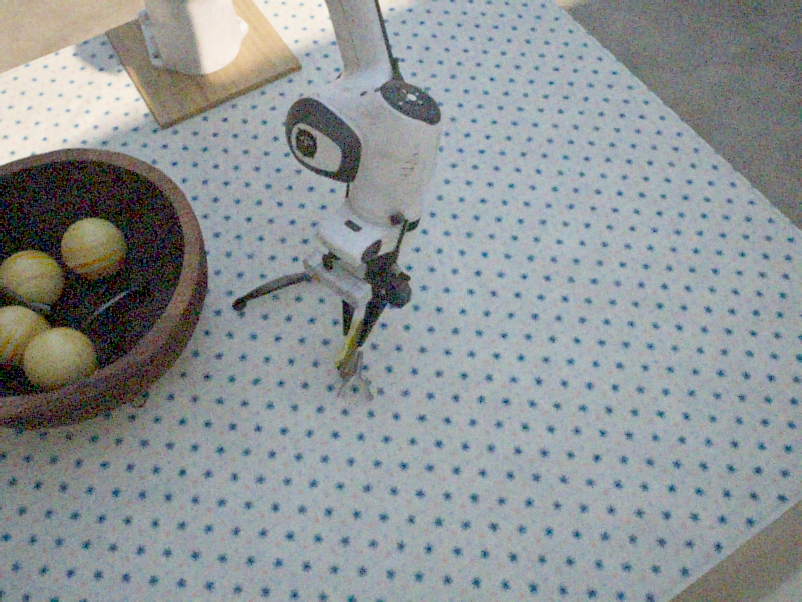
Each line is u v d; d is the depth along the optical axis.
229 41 1.203
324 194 1.099
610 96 1.193
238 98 1.197
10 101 1.198
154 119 1.176
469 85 1.207
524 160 1.128
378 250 0.780
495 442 0.908
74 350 0.831
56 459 0.901
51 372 0.817
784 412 0.924
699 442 0.906
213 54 1.188
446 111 1.179
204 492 0.880
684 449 0.902
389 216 0.768
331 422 0.922
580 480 0.884
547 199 1.091
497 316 0.995
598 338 0.978
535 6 1.302
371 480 0.886
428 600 0.819
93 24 2.317
